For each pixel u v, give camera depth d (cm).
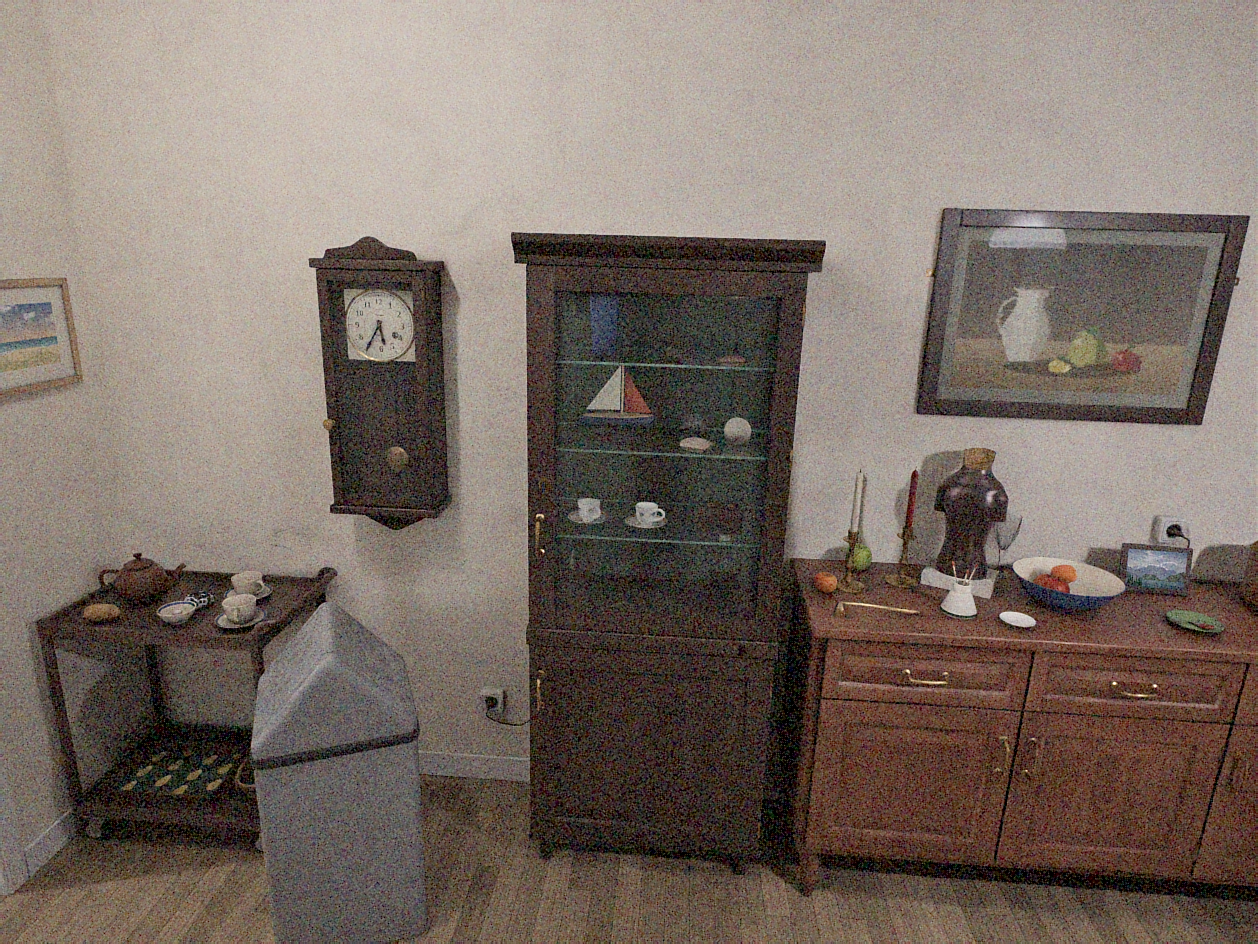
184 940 204.6
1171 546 218.7
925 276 216.2
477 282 225.8
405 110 214.6
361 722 185.1
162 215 227.3
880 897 224.8
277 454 244.9
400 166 218.7
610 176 215.3
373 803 191.9
